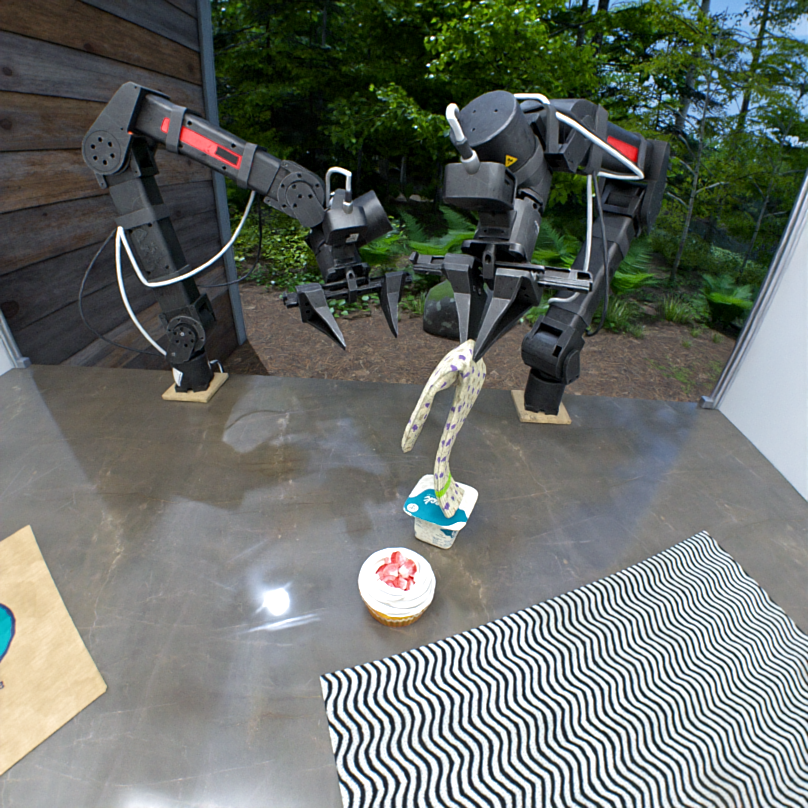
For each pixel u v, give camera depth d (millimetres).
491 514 424
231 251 2150
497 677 274
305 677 265
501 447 527
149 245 445
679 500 451
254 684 255
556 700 258
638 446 544
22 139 774
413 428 305
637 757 219
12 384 570
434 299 2655
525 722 244
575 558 376
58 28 774
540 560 374
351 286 462
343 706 249
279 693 252
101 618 276
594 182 342
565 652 291
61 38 794
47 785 169
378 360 2338
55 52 795
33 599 274
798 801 177
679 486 473
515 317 339
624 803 195
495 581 352
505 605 330
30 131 792
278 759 214
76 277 1069
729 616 312
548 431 564
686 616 315
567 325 503
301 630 298
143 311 1453
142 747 204
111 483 410
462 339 327
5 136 723
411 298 3201
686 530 408
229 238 2103
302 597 324
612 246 487
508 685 268
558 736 235
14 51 676
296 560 356
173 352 522
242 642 282
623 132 370
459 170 249
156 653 262
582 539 397
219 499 411
